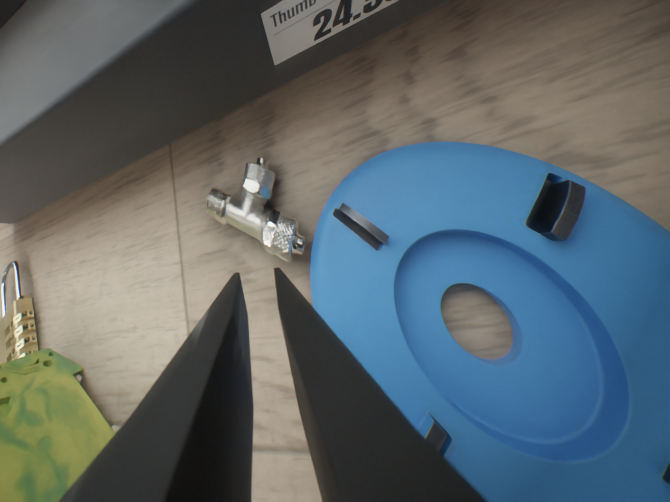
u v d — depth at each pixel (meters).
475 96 0.087
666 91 0.067
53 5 0.142
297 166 0.110
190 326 0.111
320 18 0.092
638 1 0.075
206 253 0.118
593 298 0.057
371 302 0.076
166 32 0.085
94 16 0.110
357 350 0.075
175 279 0.122
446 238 0.076
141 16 0.090
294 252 0.092
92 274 0.151
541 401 0.060
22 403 0.104
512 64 0.085
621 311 0.055
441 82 0.093
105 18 0.104
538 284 0.065
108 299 0.139
